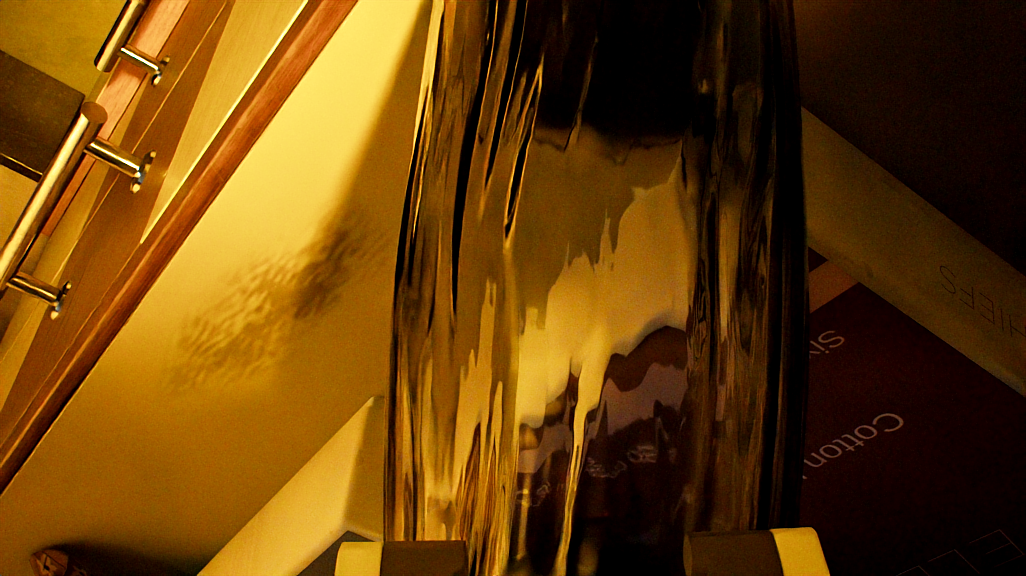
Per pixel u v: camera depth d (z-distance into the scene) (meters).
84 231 0.619
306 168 0.335
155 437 0.436
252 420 0.423
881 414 0.307
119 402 0.422
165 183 0.406
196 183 0.344
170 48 0.682
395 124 0.321
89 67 0.996
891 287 0.276
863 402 0.304
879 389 0.300
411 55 0.304
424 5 0.293
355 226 0.350
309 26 0.301
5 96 0.968
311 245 0.356
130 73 0.763
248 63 0.361
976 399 0.300
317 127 0.324
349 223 0.349
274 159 0.334
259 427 0.426
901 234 0.292
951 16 0.282
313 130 0.325
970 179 0.317
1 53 0.988
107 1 0.947
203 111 0.405
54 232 0.856
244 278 0.370
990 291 0.308
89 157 0.818
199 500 0.464
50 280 0.672
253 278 0.370
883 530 0.344
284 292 0.372
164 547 0.492
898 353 0.290
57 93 1.000
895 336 0.286
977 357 0.289
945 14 0.282
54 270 0.680
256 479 0.450
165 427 0.431
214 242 0.360
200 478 0.453
